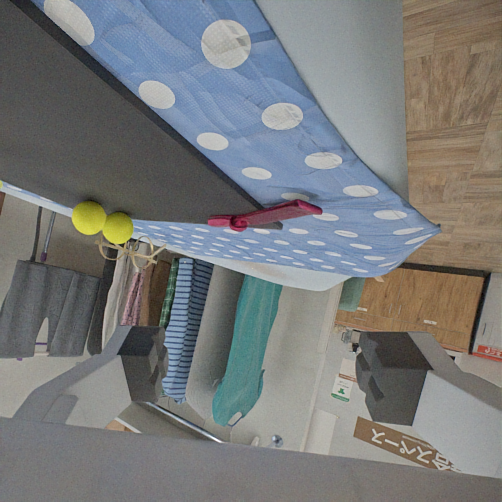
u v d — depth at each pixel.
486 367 3.570
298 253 0.332
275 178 0.162
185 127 0.133
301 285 0.639
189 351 1.610
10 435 0.060
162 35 0.088
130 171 0.190
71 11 0.087
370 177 0.139
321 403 4.441
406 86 1.216
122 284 1.777
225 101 0.110
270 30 0.079
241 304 1.360
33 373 2.120
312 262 0.363
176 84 0.107
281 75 0.092
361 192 0.155
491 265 3.162
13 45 0.100
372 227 0.197
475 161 1.580
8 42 0.099
